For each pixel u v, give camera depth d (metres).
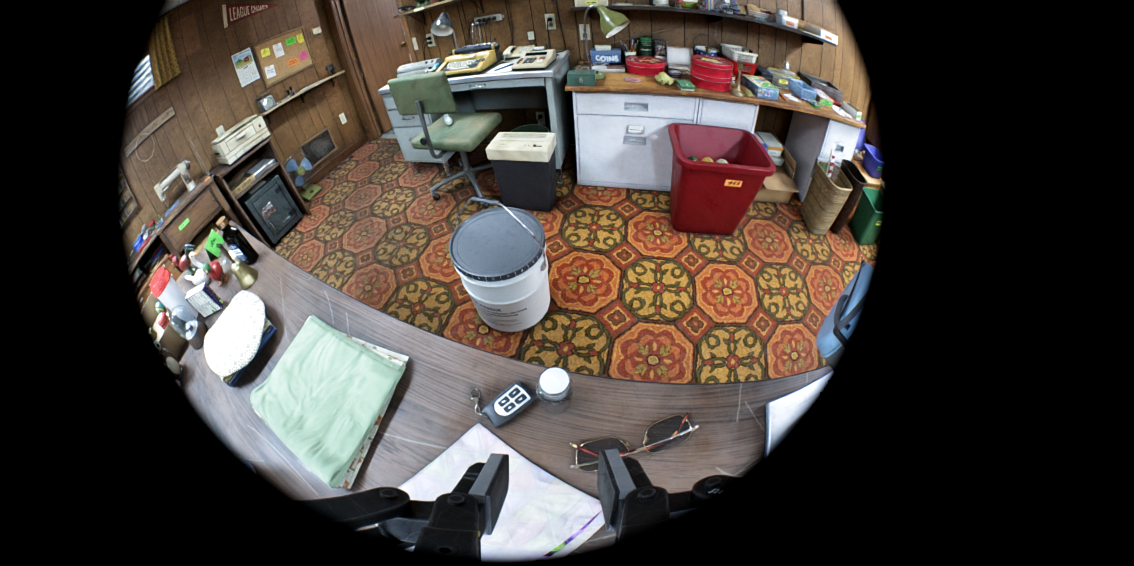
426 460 0.204
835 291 0.629
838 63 0.874
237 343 0.295
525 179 1.520
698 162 0.991
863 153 0.898
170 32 0.823
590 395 0.249
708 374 0.692
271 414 0.208
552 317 1.079
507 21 1.853
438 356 0.322
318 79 2.389
